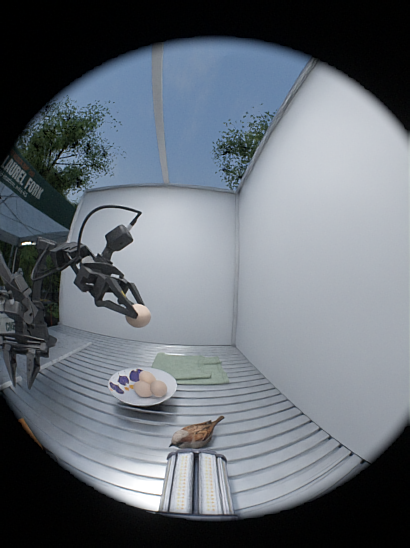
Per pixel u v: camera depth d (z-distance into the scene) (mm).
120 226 239
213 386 388
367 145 93
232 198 920
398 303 97
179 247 826
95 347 504
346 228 200
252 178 667
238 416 249
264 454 132
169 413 245
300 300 335
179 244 827
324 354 229
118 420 175
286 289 400
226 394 346
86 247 256
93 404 189
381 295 130
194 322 797
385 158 72
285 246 413
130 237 262
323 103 124
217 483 52
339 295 219
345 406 131
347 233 199
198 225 858
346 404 131
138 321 225
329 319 236
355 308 179
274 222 476
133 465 78
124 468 64
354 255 186
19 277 150
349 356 168
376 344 122
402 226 85
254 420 230
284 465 89
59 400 135
